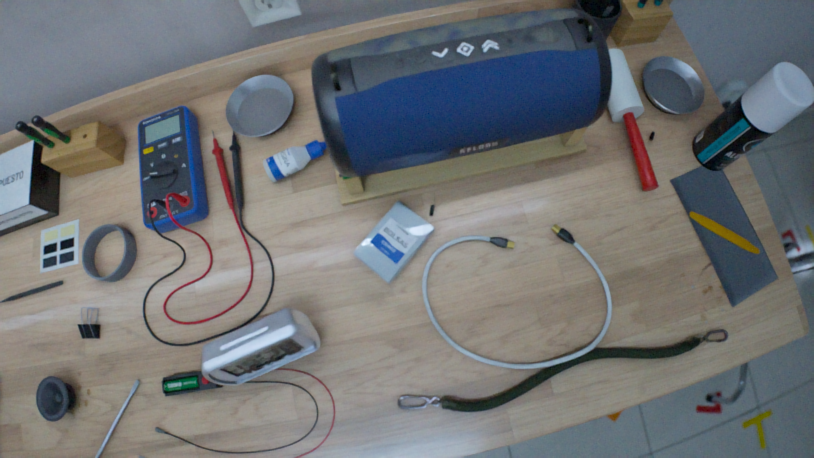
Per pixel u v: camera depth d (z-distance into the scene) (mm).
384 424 487
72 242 564
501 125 439
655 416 1229
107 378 508
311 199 572
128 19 484
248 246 553
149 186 548
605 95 439
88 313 535
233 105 600
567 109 440
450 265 540
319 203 570
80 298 541
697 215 541
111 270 552
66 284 548
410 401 494
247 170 588
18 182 528
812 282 1322
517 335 513
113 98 567
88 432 486
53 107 582
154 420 492
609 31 564
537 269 535
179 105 626
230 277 545
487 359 501
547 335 511
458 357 508
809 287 1317
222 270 548
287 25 583
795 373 1233
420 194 569
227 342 443
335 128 415
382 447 480
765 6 739
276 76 631
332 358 512
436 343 513
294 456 478
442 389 497
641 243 540
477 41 417
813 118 1520
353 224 560
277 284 540
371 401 496
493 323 518
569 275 531
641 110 560
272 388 503
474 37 421
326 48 599
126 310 535
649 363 495
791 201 1416
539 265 536
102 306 537
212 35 560
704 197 552
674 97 592
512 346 509
